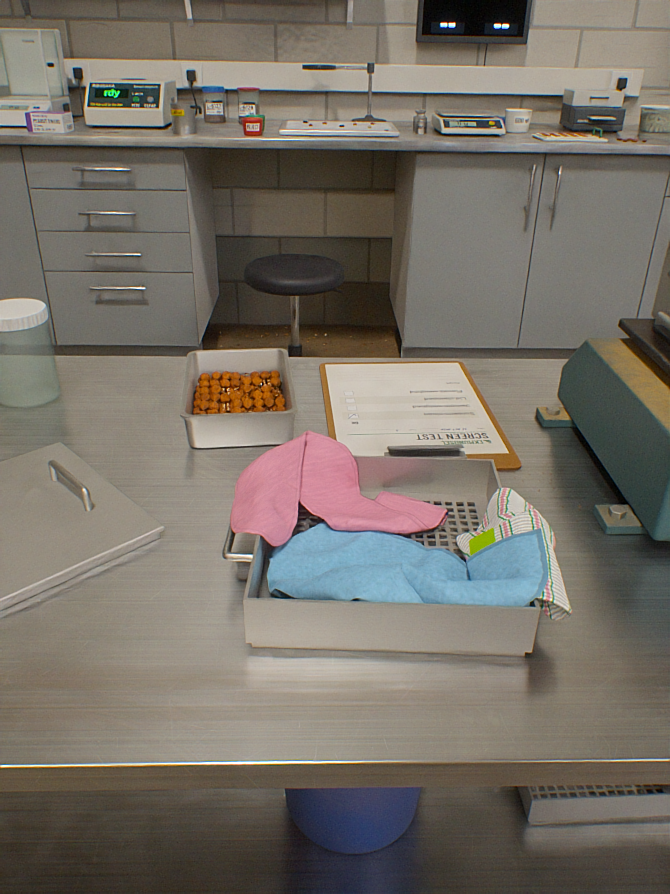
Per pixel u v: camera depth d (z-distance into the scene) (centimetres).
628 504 81.0
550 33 293.1
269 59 295.2
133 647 60.8
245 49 293.2
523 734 53.8
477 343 286.0
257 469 74.8
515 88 297.7
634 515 77.0
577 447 92.2
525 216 262.6
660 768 52.9
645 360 85.1
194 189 272.0
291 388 94.4
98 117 260.7
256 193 320.4
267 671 58.8
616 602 66.8
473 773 52.7
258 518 67.4
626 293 277.6
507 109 276.0
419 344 285.6
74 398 102.1
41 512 75.1
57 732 53.3
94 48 291.8
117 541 71.0
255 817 107.5
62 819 106.7
